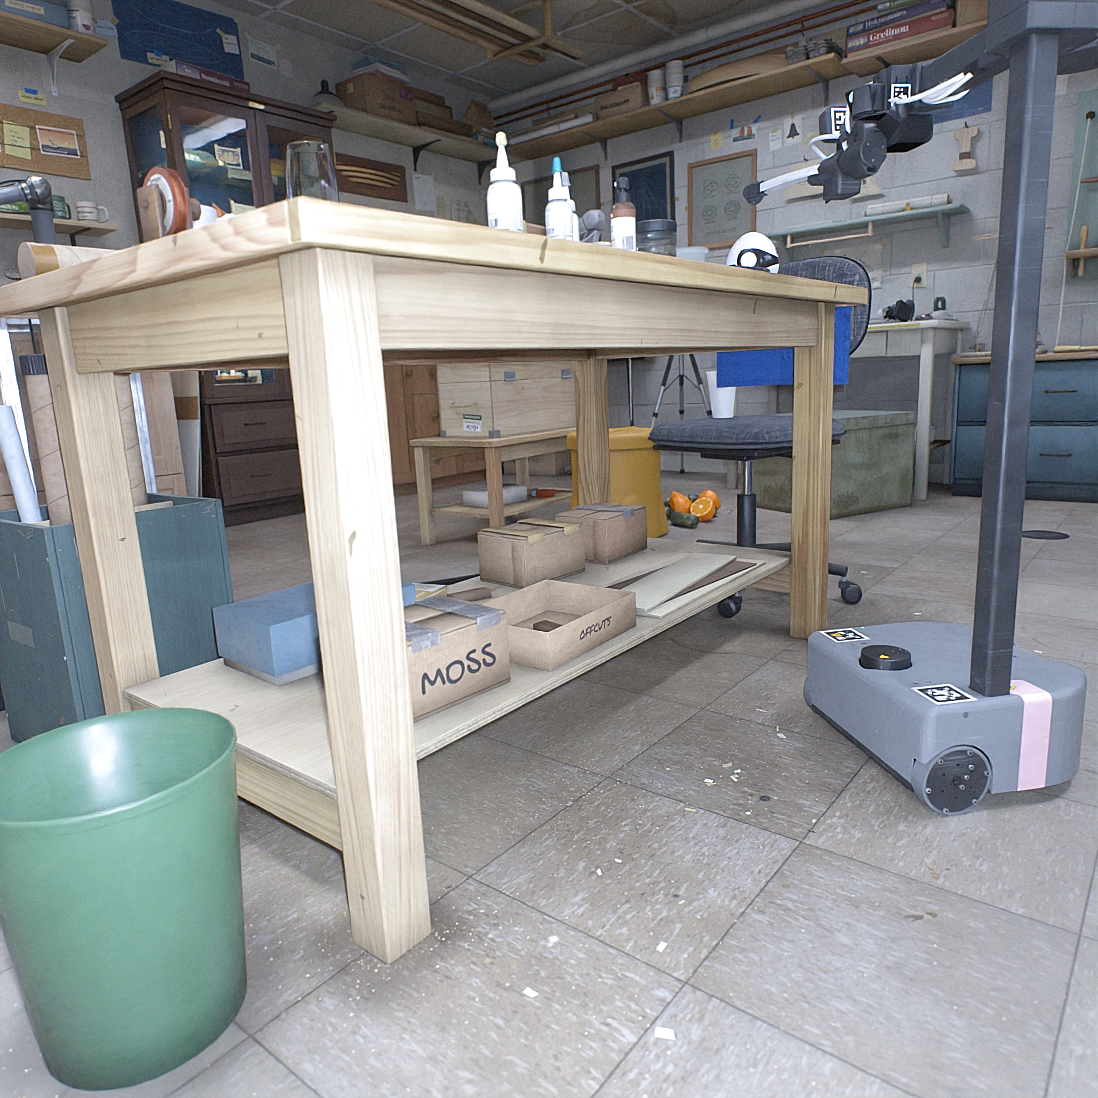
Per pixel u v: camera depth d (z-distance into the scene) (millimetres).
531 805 1165
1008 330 985
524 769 1273
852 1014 765
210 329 866
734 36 4207
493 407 2826
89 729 843
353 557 769
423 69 4694
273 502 3805
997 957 828
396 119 4336
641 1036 751
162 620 1383
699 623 1957
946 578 2248
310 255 716
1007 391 997
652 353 1928
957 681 1132
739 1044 737
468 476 4790
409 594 1333
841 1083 693
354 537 768
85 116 3386
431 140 4626
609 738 1366
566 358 1960
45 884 659
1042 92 928
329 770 905
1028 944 844
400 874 857
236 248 699
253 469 3686
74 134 3350
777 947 858
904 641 1302
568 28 4255
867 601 2070
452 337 861
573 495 2958
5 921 690
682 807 1140
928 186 3775
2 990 850
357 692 797
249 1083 721
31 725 1405
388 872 843
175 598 1399
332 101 4040
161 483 3315
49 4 3014
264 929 926
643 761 1280
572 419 3202
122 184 3524
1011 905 905
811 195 4117
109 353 1026
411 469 4394
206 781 720
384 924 848
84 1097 715
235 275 817
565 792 1197
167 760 870
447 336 855
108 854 664
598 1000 797
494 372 2814
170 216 871
